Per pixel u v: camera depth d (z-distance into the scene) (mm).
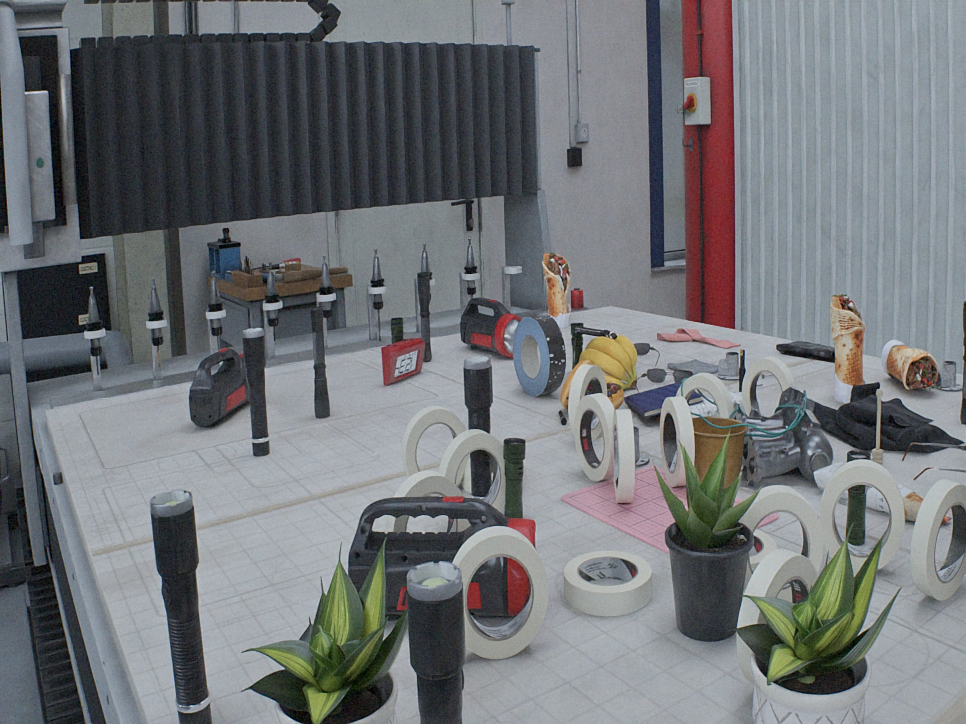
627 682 916
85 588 1231
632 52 5556
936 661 891
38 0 2301
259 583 1177
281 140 2928
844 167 3844
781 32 4064
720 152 4485
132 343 3843
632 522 1311
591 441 1535
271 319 2572
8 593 3251
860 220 3800
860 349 1822
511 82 3439
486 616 1071
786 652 760
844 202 3865
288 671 784
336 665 756
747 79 4271
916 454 1511
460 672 662
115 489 1548
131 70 2604
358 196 3125
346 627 798
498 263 5120
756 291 4379
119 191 2644
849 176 3818
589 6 5325
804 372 2118
